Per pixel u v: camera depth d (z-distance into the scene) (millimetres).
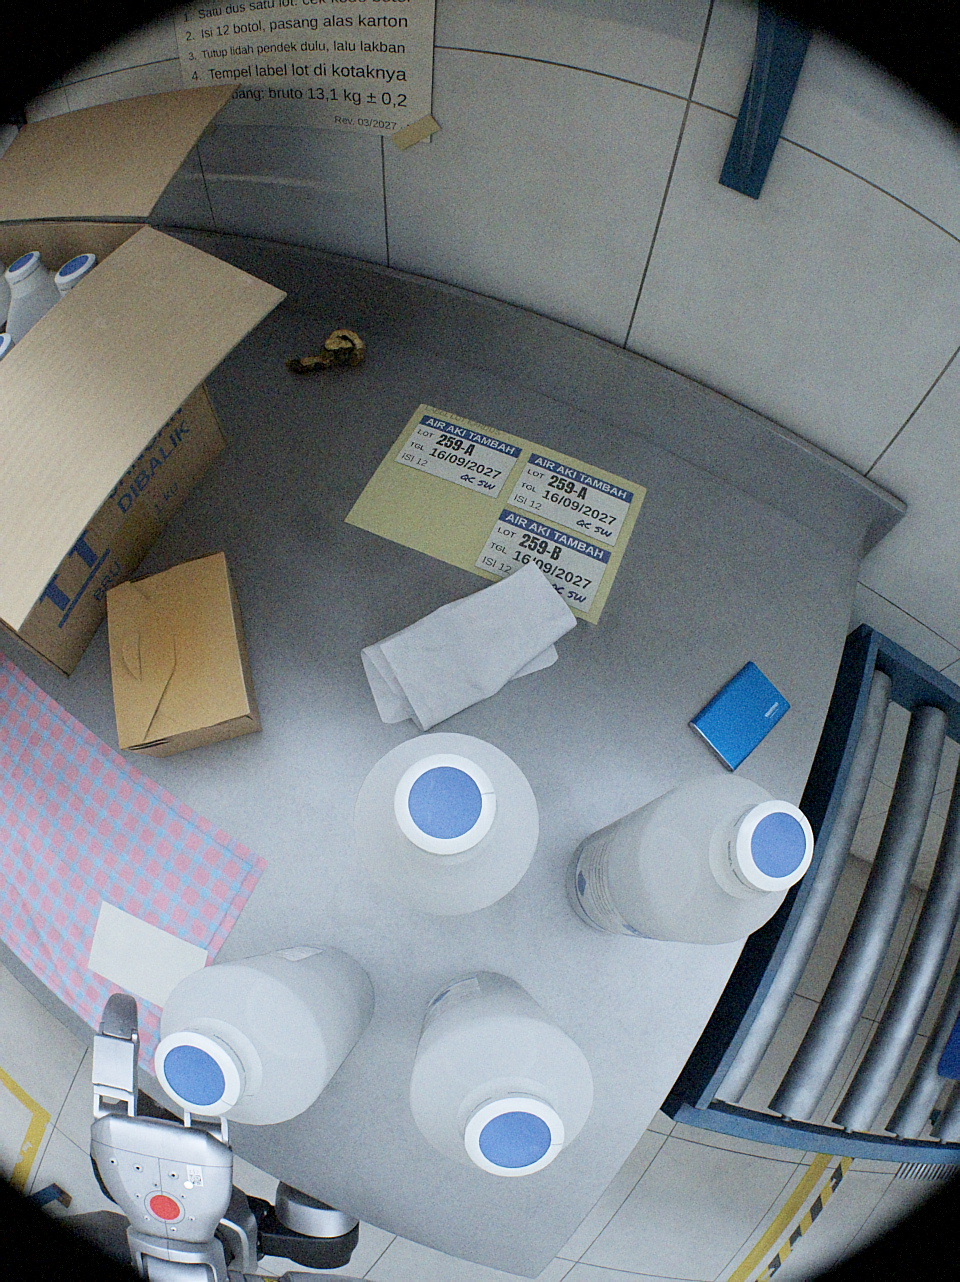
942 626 587
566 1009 418
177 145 319
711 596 544
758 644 530
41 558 278
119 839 444
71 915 416
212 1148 250
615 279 473
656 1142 1038
